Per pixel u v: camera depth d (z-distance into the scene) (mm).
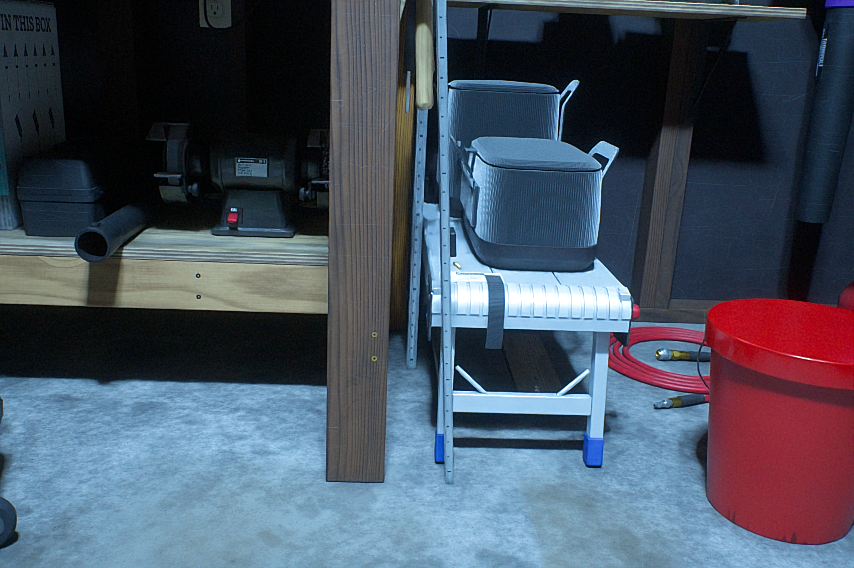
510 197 1295
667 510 1201
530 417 1485
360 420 1205
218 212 1675
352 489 1217
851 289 1673
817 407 1048
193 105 1942
